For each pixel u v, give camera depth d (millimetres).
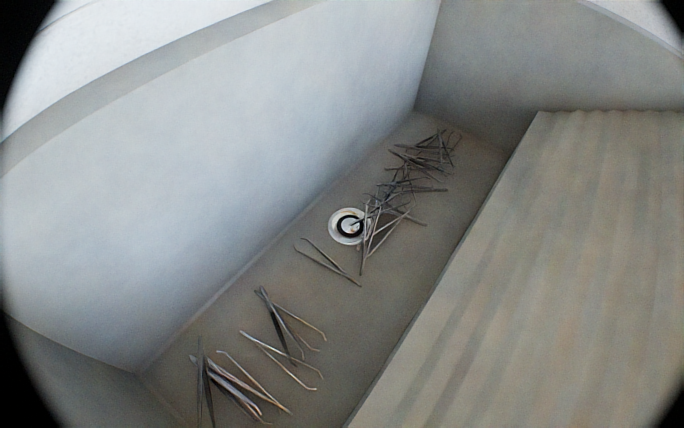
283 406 359
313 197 543
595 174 392
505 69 556
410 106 712
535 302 290
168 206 288
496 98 603
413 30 517
